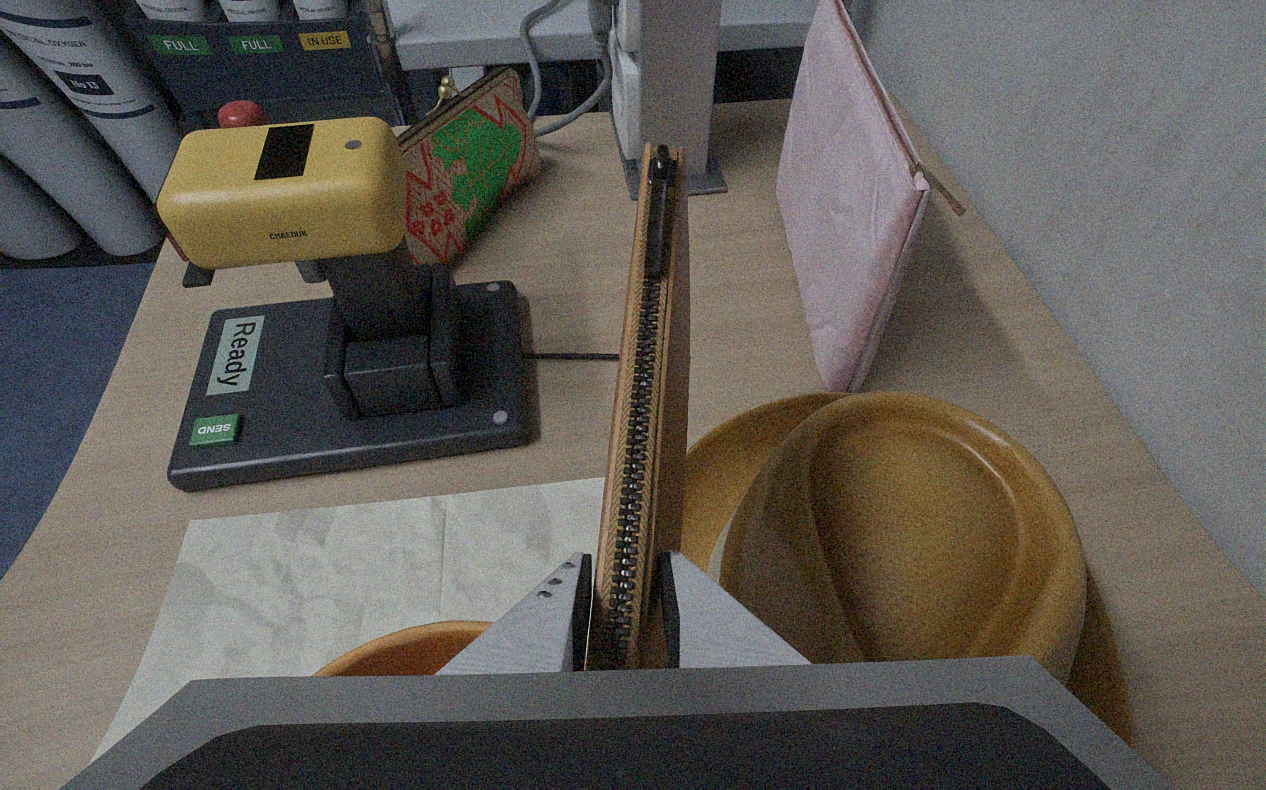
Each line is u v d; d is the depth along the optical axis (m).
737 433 0.443
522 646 0.116
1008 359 0.509
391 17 0.719
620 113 0.620
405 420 0.433
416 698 0.070
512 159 0.578
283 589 0.383
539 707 0.069
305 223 0.331
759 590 0.306
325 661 0.360
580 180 0.624
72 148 1.568
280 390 0.443
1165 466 0.464
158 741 0.064
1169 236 0.440
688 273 0.237
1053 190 0.538
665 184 0.193
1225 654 0.381
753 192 0.623
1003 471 0.332
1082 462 0.455
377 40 0.681
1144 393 0.474
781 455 0.323
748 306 0.534
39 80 1.519
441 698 0.070
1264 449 0.399
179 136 1.609
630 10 0.512
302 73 1.492
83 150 1.584
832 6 0.476
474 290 0.505
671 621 0.131
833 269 0.449
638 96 0.565
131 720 0.342
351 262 0.376
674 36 0.523
